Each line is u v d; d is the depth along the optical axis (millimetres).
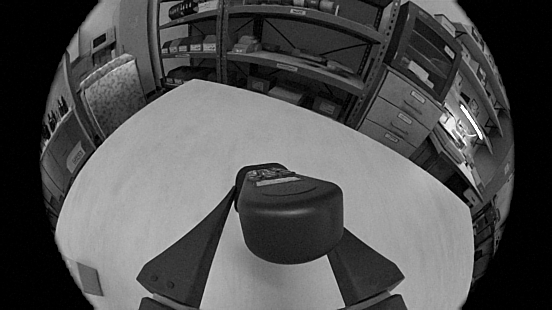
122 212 175
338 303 148
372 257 59
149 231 177
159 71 1657
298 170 324
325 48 877
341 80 635
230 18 890
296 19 764
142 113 385
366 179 335
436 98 416
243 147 344
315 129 435
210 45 737
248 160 322
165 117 382
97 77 367
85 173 172
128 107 803
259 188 71
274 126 413
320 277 183
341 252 68
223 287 154
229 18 892
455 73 242
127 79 652
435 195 331
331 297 157
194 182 264
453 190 807
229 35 763
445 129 468
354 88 630
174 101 449
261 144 359
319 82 1098
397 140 669
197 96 482
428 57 452
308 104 1089
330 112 992
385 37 377
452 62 237
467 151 609
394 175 362
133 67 637
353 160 373
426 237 224
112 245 120
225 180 280
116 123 757
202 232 79
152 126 348
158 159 280
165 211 212
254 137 372
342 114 1087
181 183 257
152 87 1714
